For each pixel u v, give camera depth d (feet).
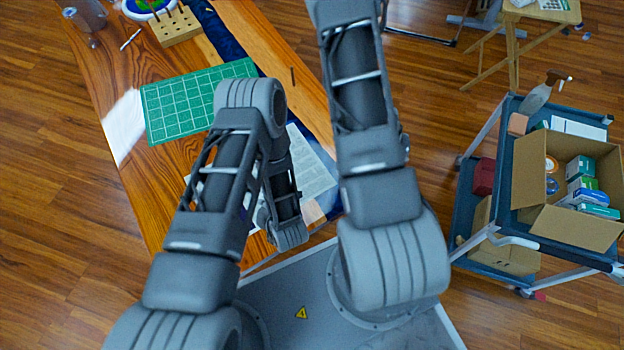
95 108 4.076
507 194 3.872
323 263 1.847
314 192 3.527
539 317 5.217
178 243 1.239
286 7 8.841
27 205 6.138
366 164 1.232
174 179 3.607
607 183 3.568
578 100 7.306
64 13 4.156
